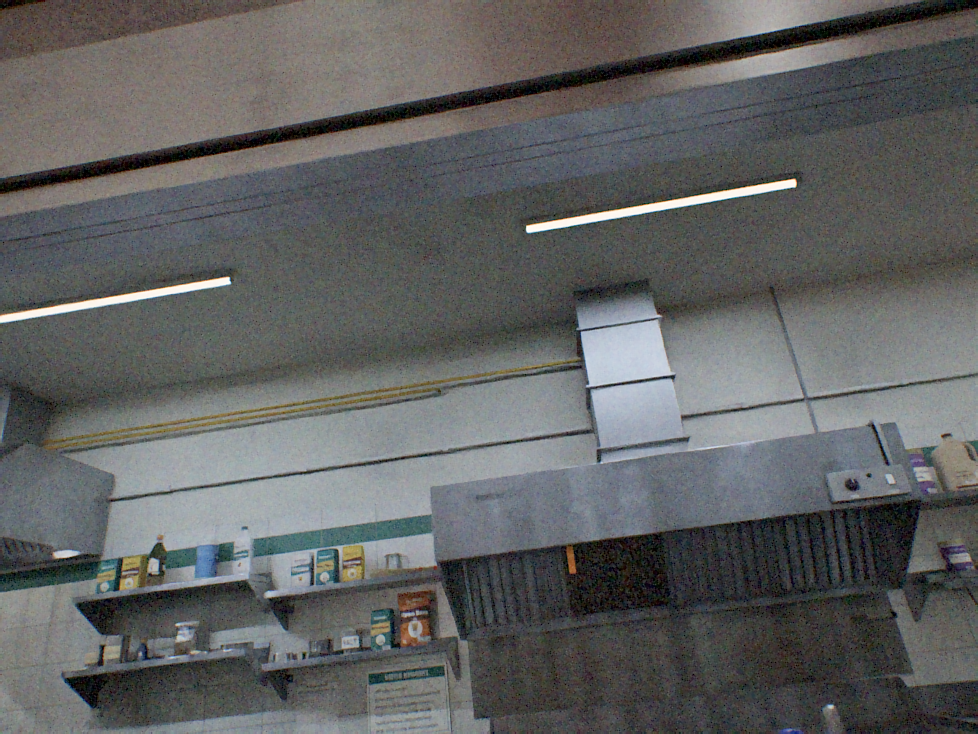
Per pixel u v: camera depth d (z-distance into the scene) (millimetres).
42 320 3242
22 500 3191
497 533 2787
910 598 3010
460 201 2749
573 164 717
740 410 3504
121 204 699
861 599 3065
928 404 3383
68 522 3457
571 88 709
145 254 2852
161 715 3313
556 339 3812
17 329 3294
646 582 3034
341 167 683
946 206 3175
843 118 697
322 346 3804
